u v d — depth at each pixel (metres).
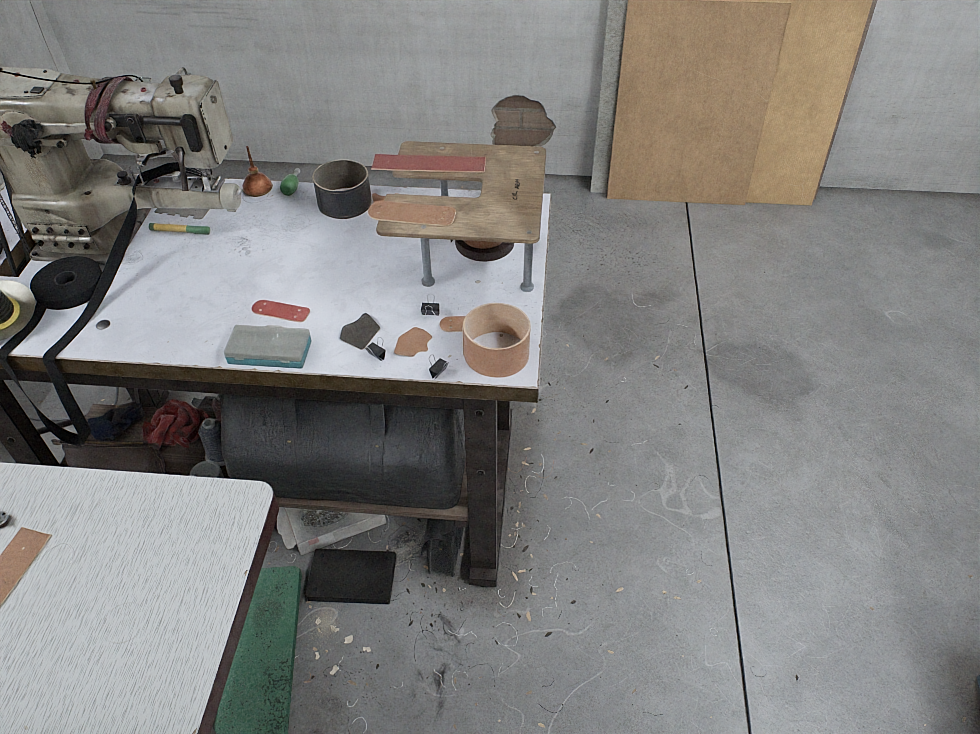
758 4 2.541
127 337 1.480
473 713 1.769
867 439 2.259
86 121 1.399
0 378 1.590
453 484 1.697
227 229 1.689
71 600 1.133
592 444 2.255
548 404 2.354
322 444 1.659
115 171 1.604
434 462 1.649
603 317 2.594
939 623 1.897
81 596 1.137
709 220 2.925
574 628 1.897
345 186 1.781
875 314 2.592
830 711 1.765
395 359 1.437
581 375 2.428
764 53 2.634
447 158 1.617
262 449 1.673
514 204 1.519
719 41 2.622
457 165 1.601
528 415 2.327
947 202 2.984
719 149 2.855
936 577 1.976
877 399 2.355
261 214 1.723
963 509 2.104
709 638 1.878
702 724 1.749
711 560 2.012
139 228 1.694
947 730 1.736
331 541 2.044
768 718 1.756
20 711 1.032
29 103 1.413
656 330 2.553
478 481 1.687
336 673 1.830
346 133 3.077
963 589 1.954
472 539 1.858
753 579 1.977
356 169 1.741
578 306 2.629
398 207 1.510
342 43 2.817
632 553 2.027
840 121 2.861
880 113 2.825
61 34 2.888
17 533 1.202
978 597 1.940
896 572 1.986
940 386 2.387
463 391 1.412
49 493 1.253
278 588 1.941
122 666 1.070
